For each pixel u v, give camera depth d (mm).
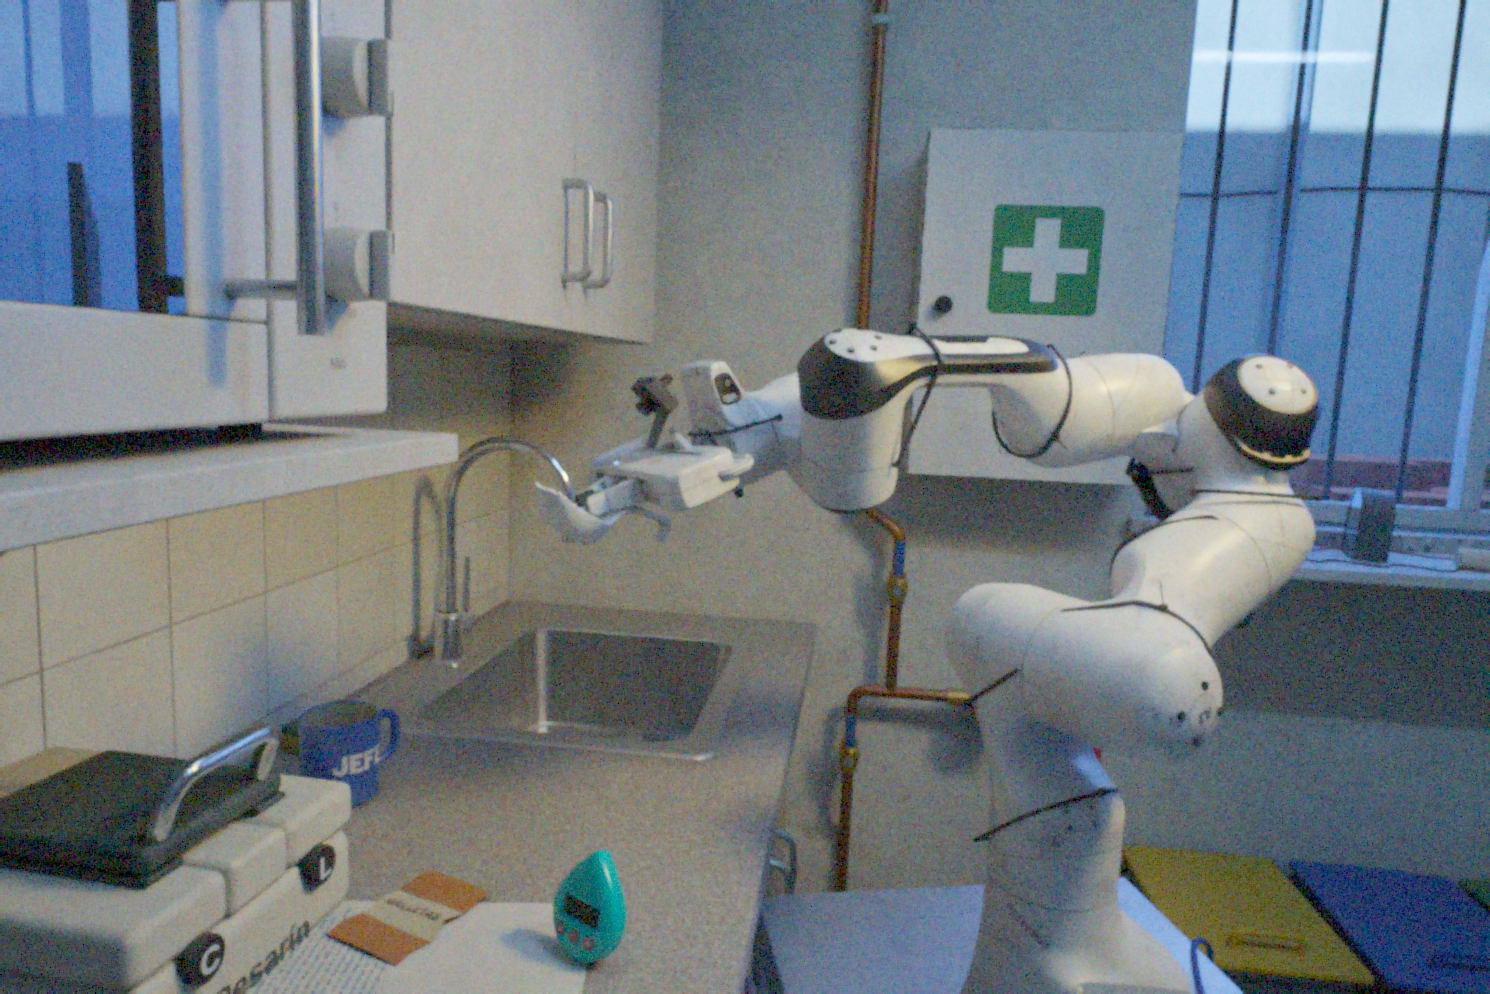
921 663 1783
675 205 1737
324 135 488
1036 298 1525
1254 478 871
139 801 442
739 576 1806
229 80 415
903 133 1672
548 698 1668
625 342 1513
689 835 945
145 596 914
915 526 1753
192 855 429
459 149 835
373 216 540
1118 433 925
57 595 813
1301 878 1655
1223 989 894
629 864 885
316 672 1213
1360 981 1373
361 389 538
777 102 1693
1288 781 1725
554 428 1816
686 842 931
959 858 1820
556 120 1078
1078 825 757
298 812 474
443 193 810
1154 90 1613
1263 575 818
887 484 887
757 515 1788
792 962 906
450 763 1090
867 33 1660
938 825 1817
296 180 410
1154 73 1610
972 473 1571
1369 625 1675
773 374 1752
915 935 959
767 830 963
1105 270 1507
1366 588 1668
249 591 1070
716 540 1803
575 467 1820
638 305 1504
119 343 363
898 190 1685
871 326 1719
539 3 1005
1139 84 1615
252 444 482
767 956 954
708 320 1755
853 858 1846
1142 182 1485
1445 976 1381
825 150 1692
